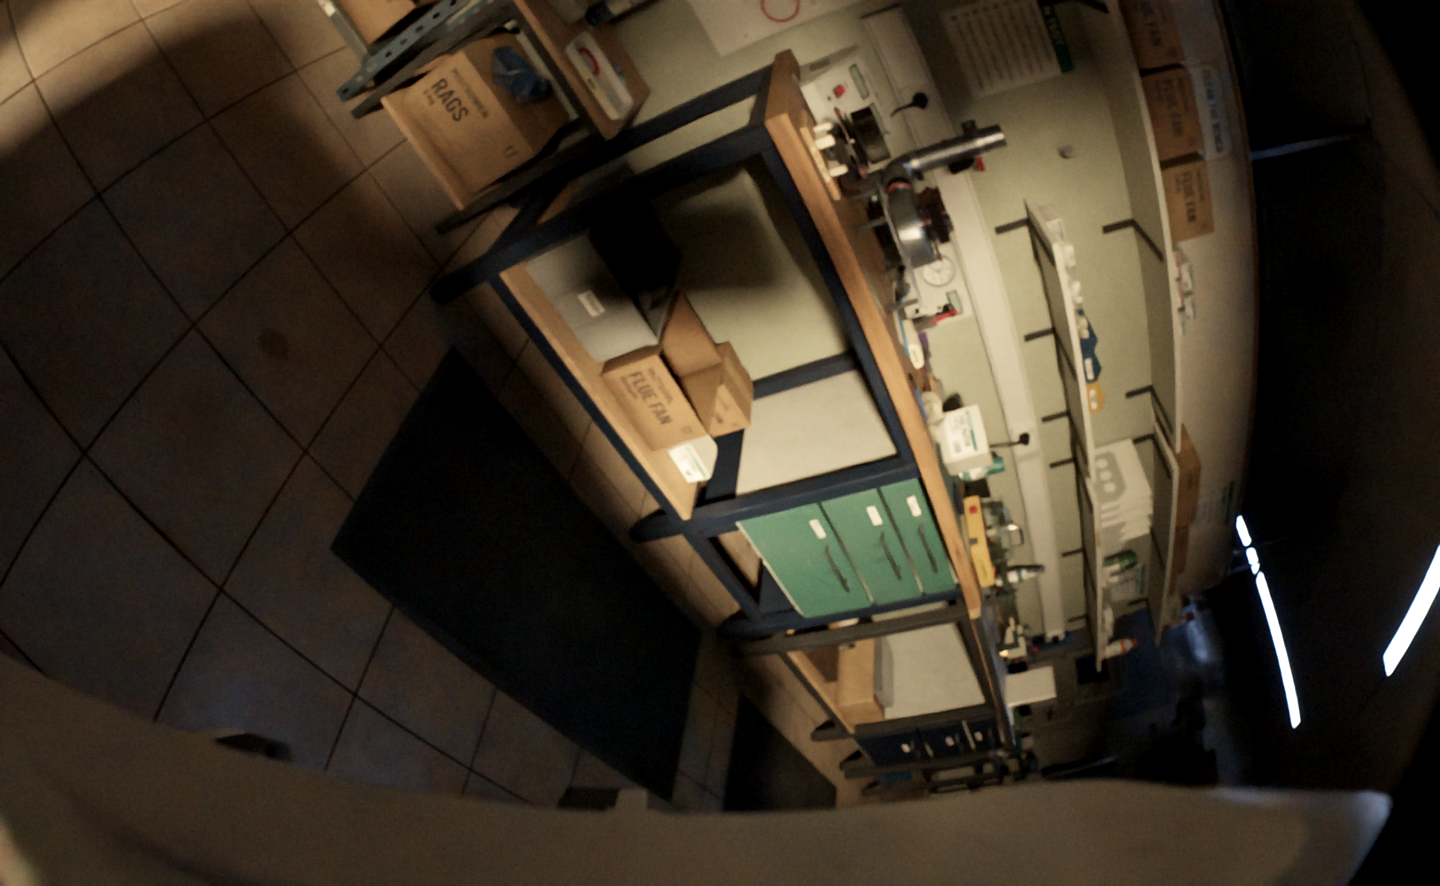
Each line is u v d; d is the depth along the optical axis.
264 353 1.025
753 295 1.952
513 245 1.318
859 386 1.915
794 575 1.899
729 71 1.511
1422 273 0.928
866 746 2.672
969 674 2.553
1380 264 1.250
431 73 1.271
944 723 2.444
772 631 2.122
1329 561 2.168
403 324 1.347
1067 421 2.031
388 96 1.290
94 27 0.687
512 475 1.535
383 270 1.326
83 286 0.713
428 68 1.433
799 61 1.461
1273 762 2.831
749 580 2.542
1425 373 1.051
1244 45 1.693
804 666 2.270
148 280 0.828
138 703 0.663
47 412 0.637
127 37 0.766
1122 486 1.900
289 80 1.150
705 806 1.848
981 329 1.835
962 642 2.680
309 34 1.211
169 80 0.870
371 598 1.108
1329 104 1.226
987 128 1.387
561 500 1.674
